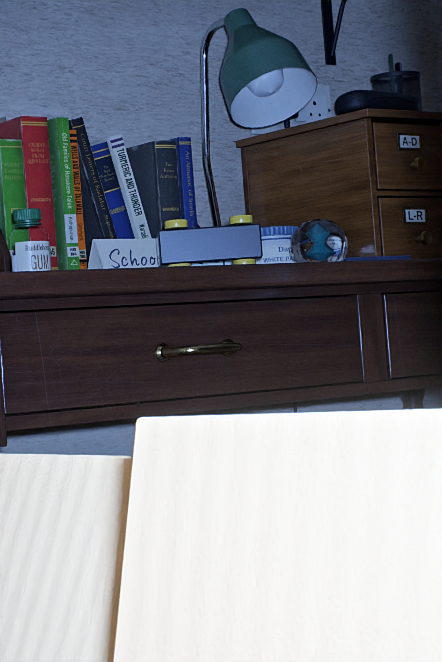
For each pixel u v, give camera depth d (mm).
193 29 2496
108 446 2354
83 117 2361
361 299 1907
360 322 1904
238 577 201
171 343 1730
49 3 2337
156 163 2204
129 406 1694
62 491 279
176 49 2474
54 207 2121
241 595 200
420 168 2294
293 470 196
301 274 1796
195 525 209
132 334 1699
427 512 177
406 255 2141
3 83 2281
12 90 2290
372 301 1918
